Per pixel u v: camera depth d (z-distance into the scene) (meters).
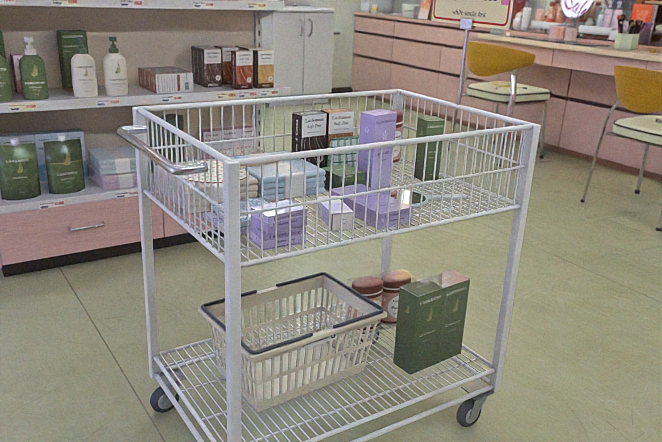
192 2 2.527
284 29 5.380
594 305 2.392
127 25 2.639
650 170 3.959
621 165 4.139
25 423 1.659
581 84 4.257
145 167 1.492
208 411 1.727
